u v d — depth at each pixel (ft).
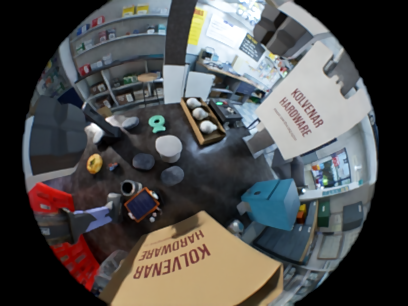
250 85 5.479
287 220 0.393
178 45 1.778
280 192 0.568
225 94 6.682
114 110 3.654
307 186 2.957
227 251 0.212
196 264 0.181
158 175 0.812
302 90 0.378
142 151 0.855
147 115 1.067
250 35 2.137
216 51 3.473
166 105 1.248
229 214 0.833
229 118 1.241
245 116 7.334
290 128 0.655
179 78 3.229
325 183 4.079
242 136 1.448
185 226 0.558
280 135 0.793
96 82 1.842
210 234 0.372
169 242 0.375
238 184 1.028
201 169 0.975
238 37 2.420
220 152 1.151
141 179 0.739
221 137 1.157
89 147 0.609
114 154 0.726
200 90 4.348
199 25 1.615
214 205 0.840
